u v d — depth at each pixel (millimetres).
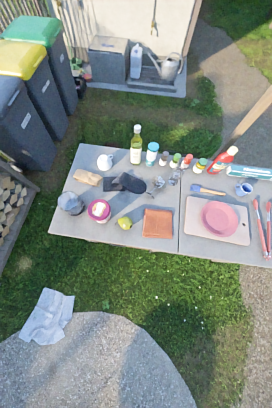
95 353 1249
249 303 1402
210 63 2813
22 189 1593
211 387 1187
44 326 1296
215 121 2261
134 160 881
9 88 1149
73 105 2195
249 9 3680
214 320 1349
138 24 2172
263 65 2818
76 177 874
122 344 1273
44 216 1671
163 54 2445
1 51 1311
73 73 2614
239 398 1167
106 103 2366
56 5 2119
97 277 1453
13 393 1154
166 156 839
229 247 757
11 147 1433
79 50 2562
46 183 1829
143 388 1176
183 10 1990
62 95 1942
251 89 2552
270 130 2212
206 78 2630
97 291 1417
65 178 1849
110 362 1229
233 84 2594
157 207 829
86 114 2270
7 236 1493
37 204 1727
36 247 1554
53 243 1563
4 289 1411
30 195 1659
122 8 2053
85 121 2217
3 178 1346
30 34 1430
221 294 1425
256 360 1252
